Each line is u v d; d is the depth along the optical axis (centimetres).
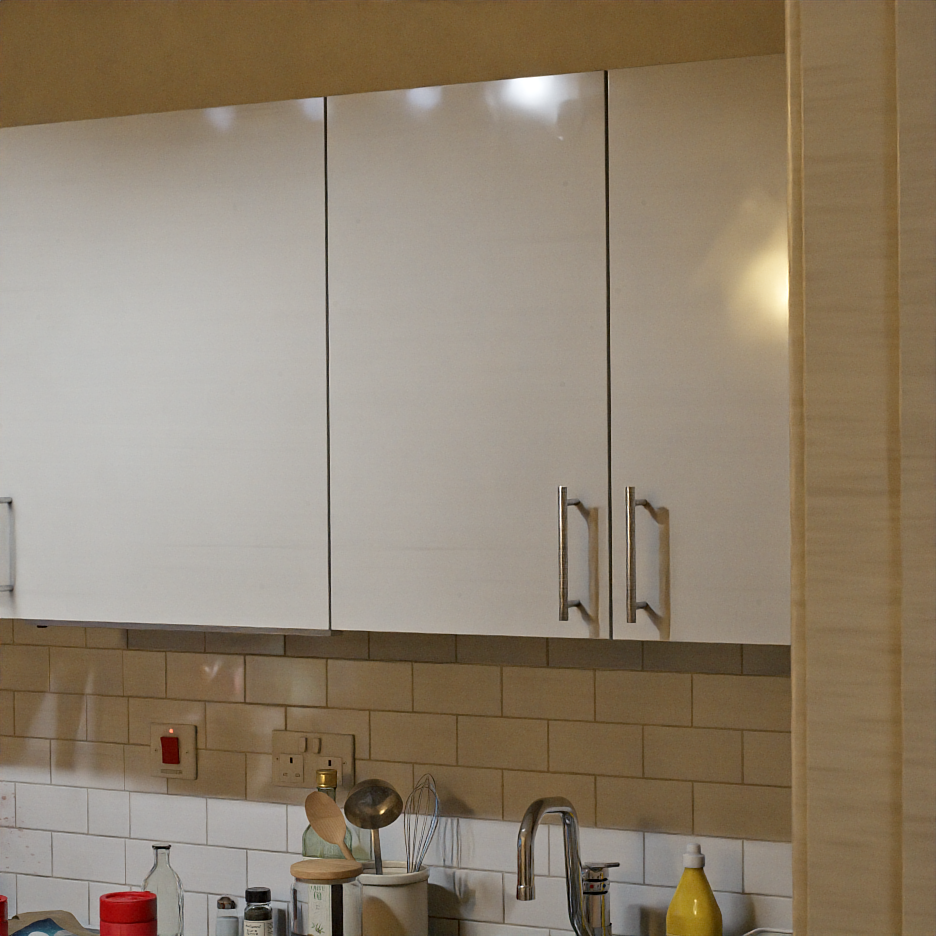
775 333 292.9
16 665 393.9
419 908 344.3
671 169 299.5
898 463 105.1
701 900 323.6
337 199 323.8
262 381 330.1
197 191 335.2
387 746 358.9
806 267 107.1
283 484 328.6
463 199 314.2
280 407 328.7
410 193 318.2
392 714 358.4
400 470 319.4
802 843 108.1
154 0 379.7
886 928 105.5
